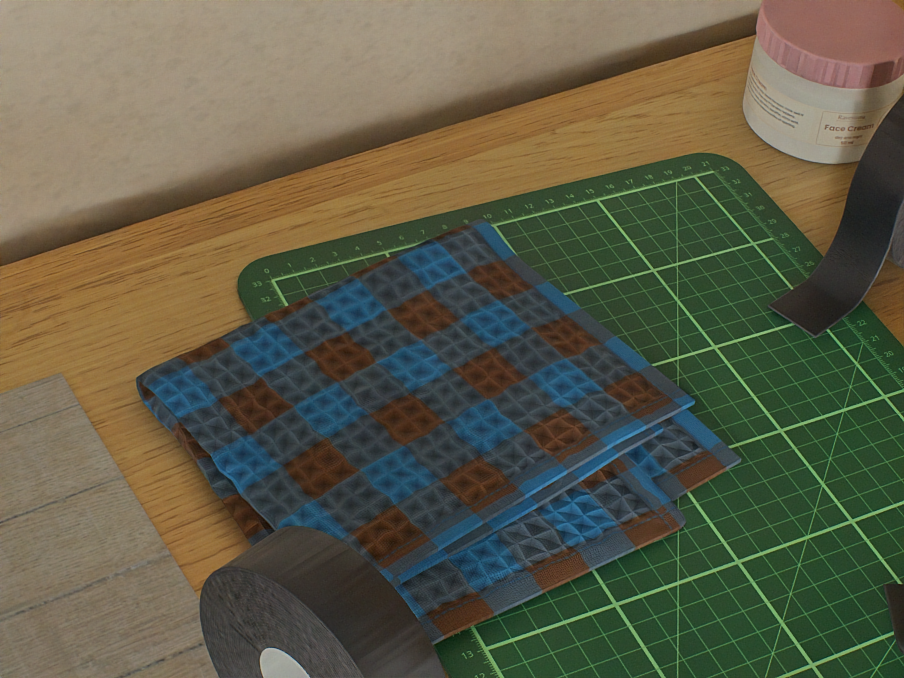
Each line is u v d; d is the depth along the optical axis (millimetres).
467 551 613
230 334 680
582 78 870
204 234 740
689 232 758
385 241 740
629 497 637
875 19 794
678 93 840
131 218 770
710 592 612
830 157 801
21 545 609
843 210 782
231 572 517
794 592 615
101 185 749
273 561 510
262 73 758
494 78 837
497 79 838
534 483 633
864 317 725
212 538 619
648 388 678
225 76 748
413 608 593
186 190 777
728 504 644
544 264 736
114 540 614
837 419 680
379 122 815
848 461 664
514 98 853
